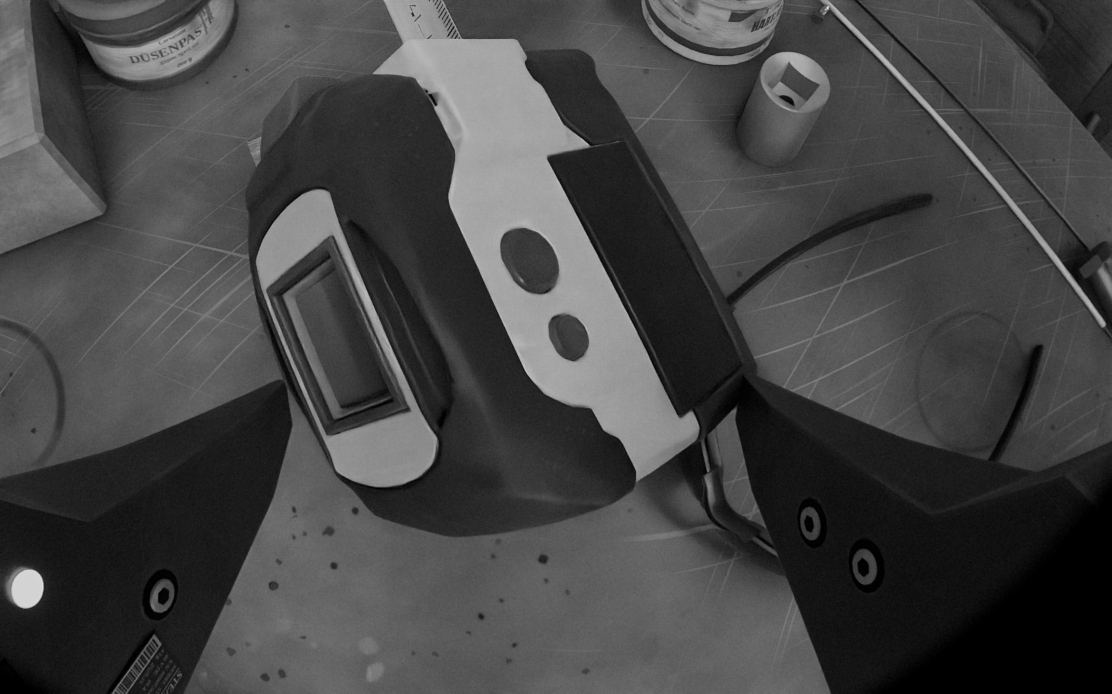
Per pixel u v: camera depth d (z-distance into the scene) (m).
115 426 0.220
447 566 0.190
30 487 0.058
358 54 0.348
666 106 0.323
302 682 0.154
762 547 0.160
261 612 0.174
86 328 0.248
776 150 0.288
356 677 0.158
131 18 0.296
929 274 0.253
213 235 0.281
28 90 0.254
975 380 0.214
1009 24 1.189
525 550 0.194
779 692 0.139
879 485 0.059
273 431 0.100
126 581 0.057
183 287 0.264
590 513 0.202
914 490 0.055
